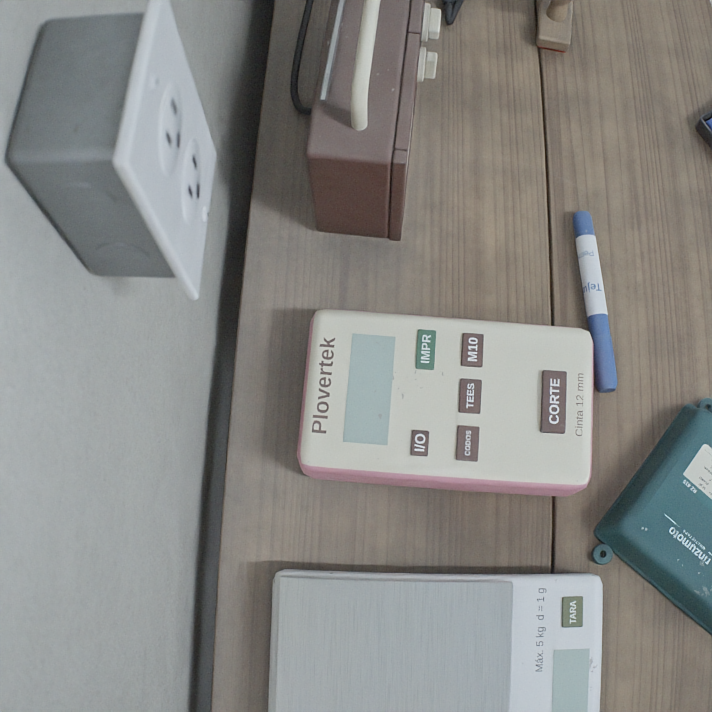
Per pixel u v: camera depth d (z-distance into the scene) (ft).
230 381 2.297
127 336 1.330
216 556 2.152
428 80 2.164
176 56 0.934
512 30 2.212
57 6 0.925
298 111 2.114
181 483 1.742
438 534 1.824
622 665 1.725
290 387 1.927
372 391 1.758
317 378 1.770
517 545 1.813
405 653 1.637
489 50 2.192
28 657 0.911
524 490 1.757
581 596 1.675
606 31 2.213
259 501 1.851
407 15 1.784
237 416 1.909
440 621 1.655
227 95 2.040
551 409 1.728
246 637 1.762
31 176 0.848
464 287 1.991
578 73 2.169
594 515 1.828
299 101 2.121
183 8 1.533
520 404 1.745
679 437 1.778
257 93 2.501
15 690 0.862
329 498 1.851
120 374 1.299
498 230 2.034
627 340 1.947
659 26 2.220
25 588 0.916
